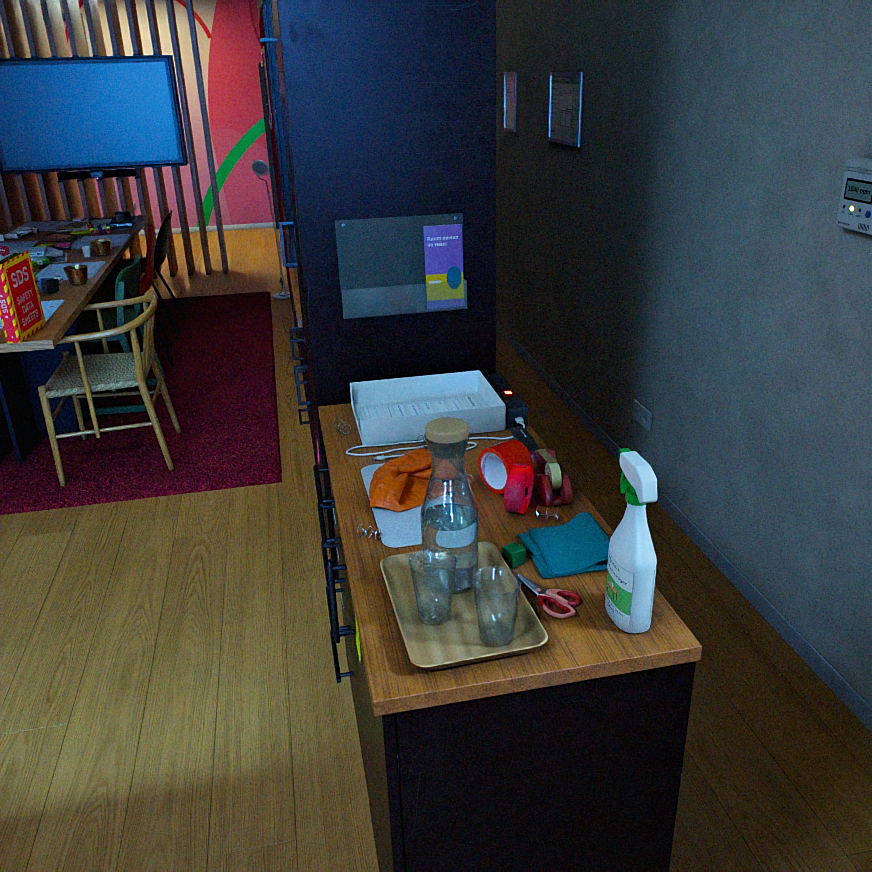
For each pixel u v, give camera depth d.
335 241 2.015
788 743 2.199
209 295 6.801
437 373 2.214
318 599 2.850
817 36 2.139
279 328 5.875
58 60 6.562
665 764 1.303
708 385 2.895
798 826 1.960
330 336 2.109
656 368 3.290
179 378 4.906
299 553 3.125
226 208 9.510
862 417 2.128
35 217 7.133
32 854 1.942
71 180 7.257
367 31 1.842
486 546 1.444
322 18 1.813
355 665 1.852
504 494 1.540
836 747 2.182
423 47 1.880
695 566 2.979
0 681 2.502
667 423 3.246
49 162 6.845
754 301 2.556
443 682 1.150
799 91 2.234
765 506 2.621
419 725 1.160
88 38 8.547
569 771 1.263
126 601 2.867
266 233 9.355
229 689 2.445
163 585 2.952
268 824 2.003
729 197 2.632
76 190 7.404
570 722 1.221
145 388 3.613
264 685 2.457
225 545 3.192
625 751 1.271
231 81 8.990
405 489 1.649
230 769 2.164
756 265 2.525
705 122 2.725
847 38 2.032
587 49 3.622
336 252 2.026
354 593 1.351
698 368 2.952
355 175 1.962
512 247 5.104
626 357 3.569
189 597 2.880
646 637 1.229
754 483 2.670
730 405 2.764
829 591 2.344
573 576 1.380
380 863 1.695
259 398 4.585
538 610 1.297
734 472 2.786
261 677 2.490
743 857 1.888
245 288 6.991
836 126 2.105
